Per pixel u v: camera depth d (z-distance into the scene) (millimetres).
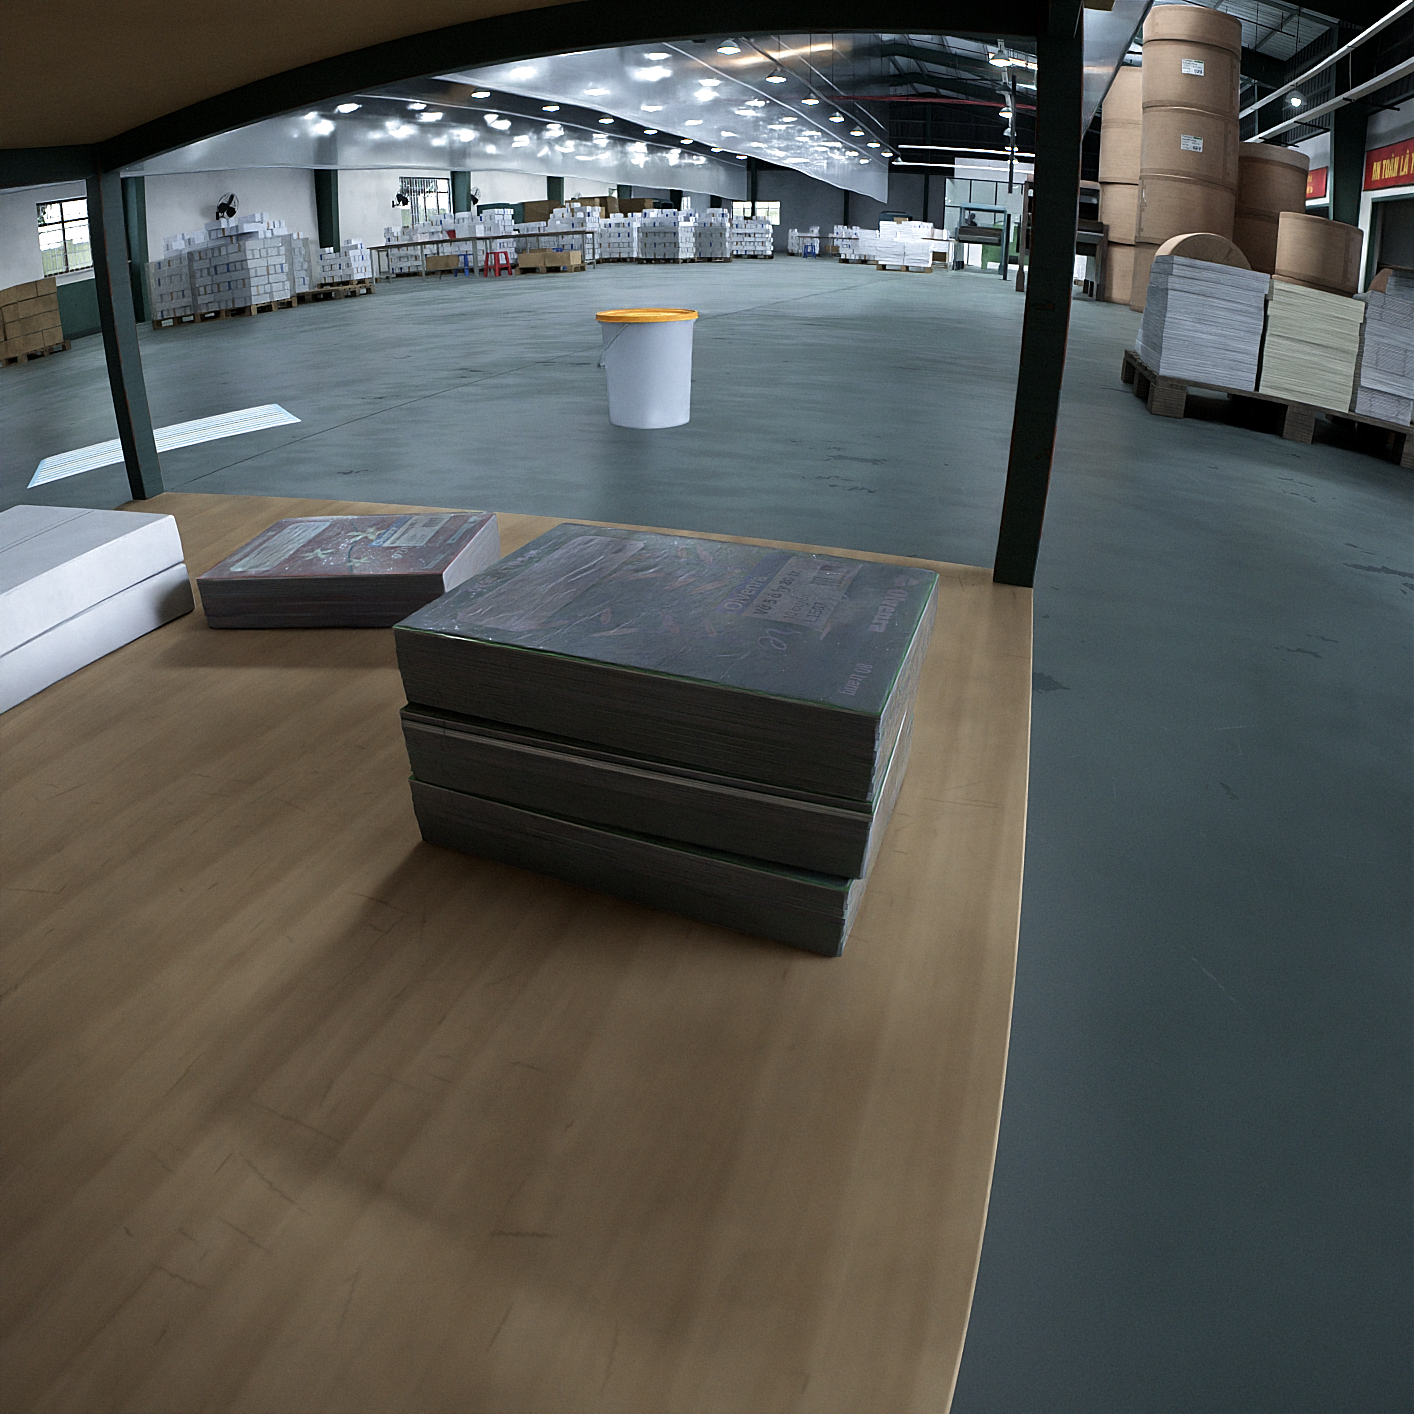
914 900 434
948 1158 305
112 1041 340
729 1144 315
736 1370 237
